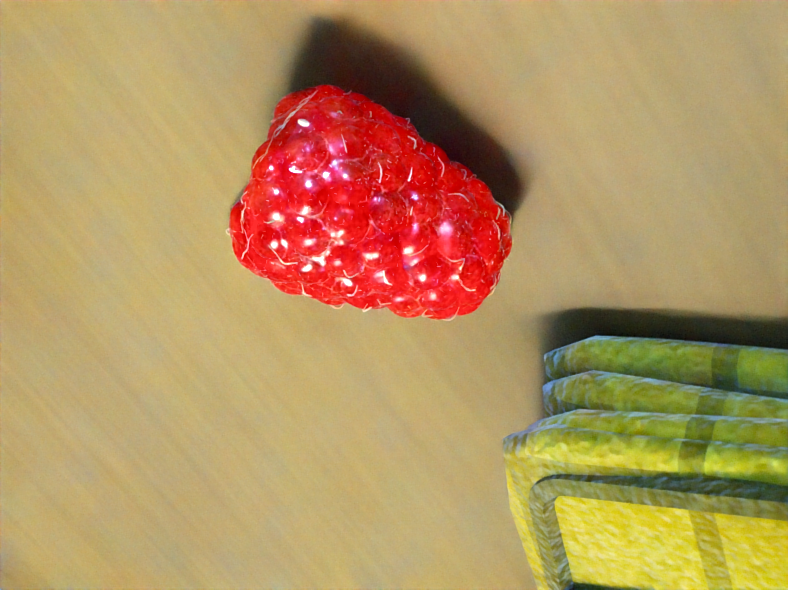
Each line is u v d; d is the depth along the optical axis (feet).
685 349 0.443
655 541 0.446
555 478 0.445
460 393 0.523
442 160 0.423
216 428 0.620
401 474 0.578
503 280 0.471
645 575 0.458
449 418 0.537
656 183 0.413
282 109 0.419
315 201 0.404
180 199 0.520
